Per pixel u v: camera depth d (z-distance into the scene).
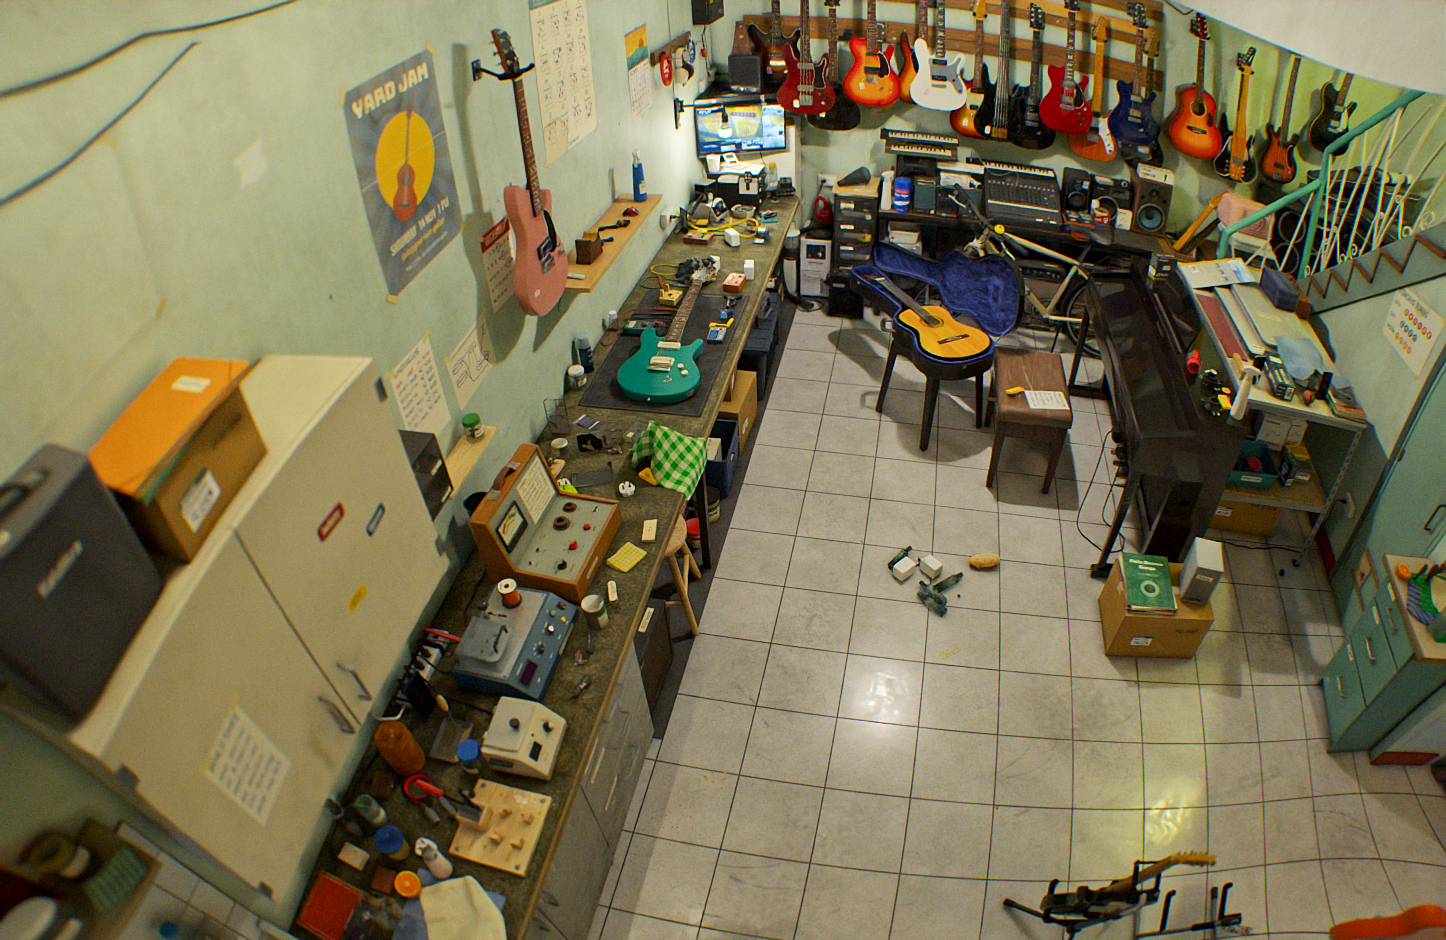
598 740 2.193
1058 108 3.961
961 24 4.017
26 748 0.851
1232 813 2.385
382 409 1.465
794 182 4.717
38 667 0.706
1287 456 3.043
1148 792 2.542
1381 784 2.280
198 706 0.981
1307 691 2.728
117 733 0.786
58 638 0.741
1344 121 3.406
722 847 2.551
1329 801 2.288
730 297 3.625
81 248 0.893
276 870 1.135
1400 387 2.535
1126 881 1.721
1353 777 2.338
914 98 4.161
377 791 1.846
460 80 1.989
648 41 3.401
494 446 2.612
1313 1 1.910
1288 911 1.990
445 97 1.940
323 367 1.399
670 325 3.484
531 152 2.238
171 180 1.064
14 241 0.780
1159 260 3.441
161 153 1.015
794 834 2.577
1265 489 3.103
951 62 3.975
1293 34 2.048
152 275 1.083
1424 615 2.003
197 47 1.011
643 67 3.401
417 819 1.815
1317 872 2.074
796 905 2.375
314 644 1.306
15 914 0.761
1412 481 2.409
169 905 1.106
